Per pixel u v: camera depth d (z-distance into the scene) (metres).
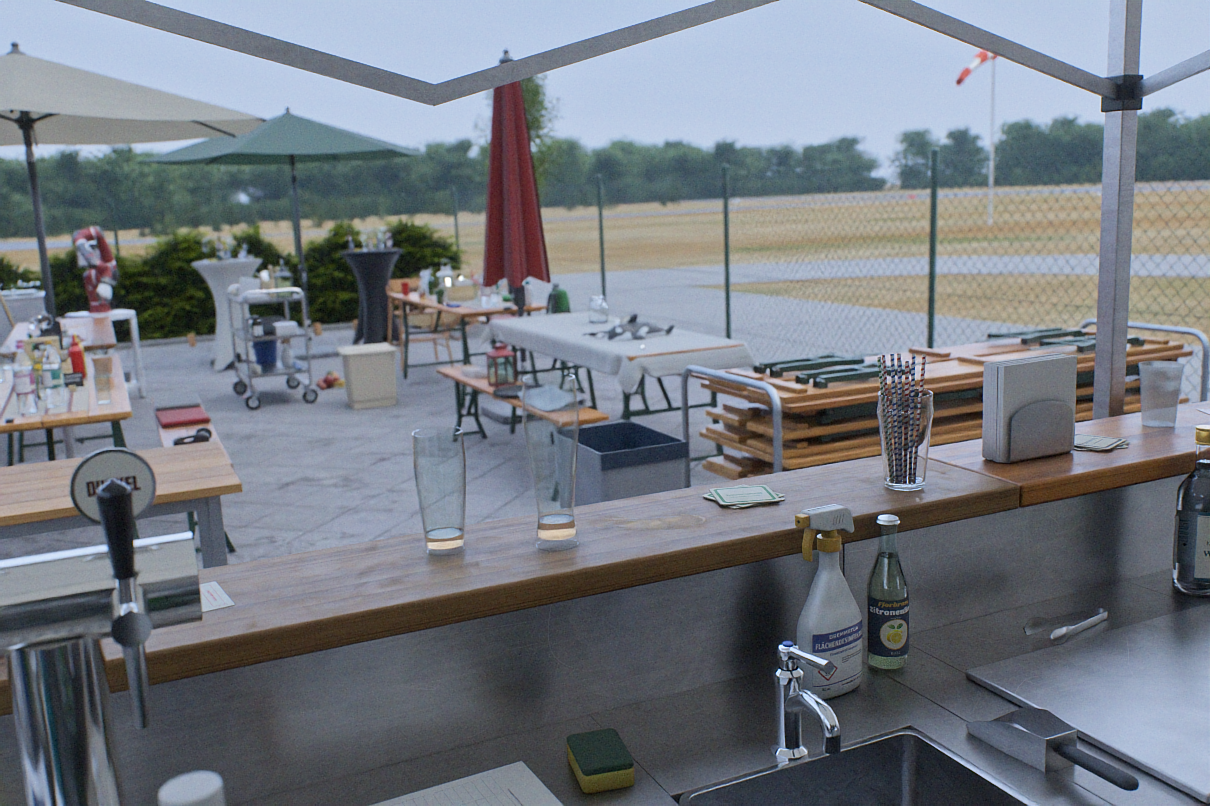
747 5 1.856
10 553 5.420
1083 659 1.605
